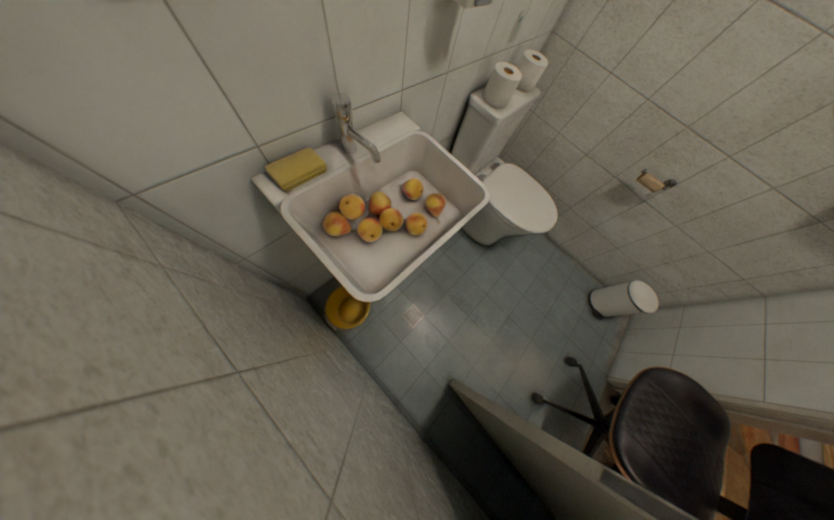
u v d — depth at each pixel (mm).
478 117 855
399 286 1266
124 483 122
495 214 1115
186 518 133
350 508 261
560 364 1283
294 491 213
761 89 717
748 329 968
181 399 186
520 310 1370
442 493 621
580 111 1079
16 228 175
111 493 116
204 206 420
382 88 526
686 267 1162
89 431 126
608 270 1490
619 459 713
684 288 1230
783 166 774
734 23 683
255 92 350
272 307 573
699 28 729
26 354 127
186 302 289
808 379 739
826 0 579
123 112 268
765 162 795
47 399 121
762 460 729
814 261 851
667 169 986
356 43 409
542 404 1171
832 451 1214
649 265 1286
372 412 635
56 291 166
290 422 287
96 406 137
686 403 822
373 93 517
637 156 1031
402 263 577
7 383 113
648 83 876
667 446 744
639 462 704
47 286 163
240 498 167
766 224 880
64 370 136
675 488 698
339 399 493
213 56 289
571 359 1259
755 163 811
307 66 377
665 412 796
